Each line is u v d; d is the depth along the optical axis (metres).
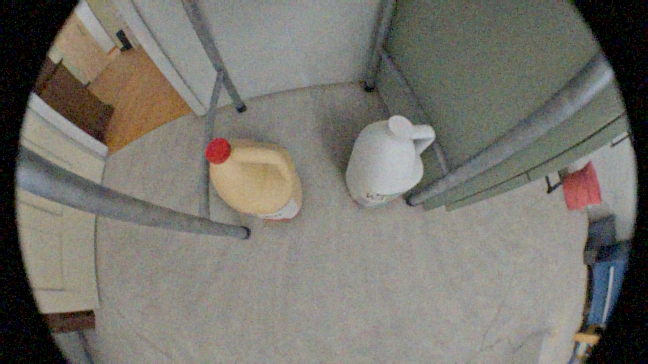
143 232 0.472
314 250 0.482
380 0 0.322
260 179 0.300
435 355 0.374
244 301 0.433
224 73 0.428
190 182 0.531
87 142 0.407
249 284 0.449
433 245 0.485
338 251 0.482
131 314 0.361
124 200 0.116
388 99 0.592
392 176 0.297
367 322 0.423
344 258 0.477
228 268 0.459
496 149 0.187
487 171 0.257
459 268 0.462
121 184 0.524
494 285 0.435
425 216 0.511
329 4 0.333
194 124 0.602
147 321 0.367
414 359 0.376
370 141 0.292
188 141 0.579
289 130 0.586
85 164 0.396
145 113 0.644
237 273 0.456
